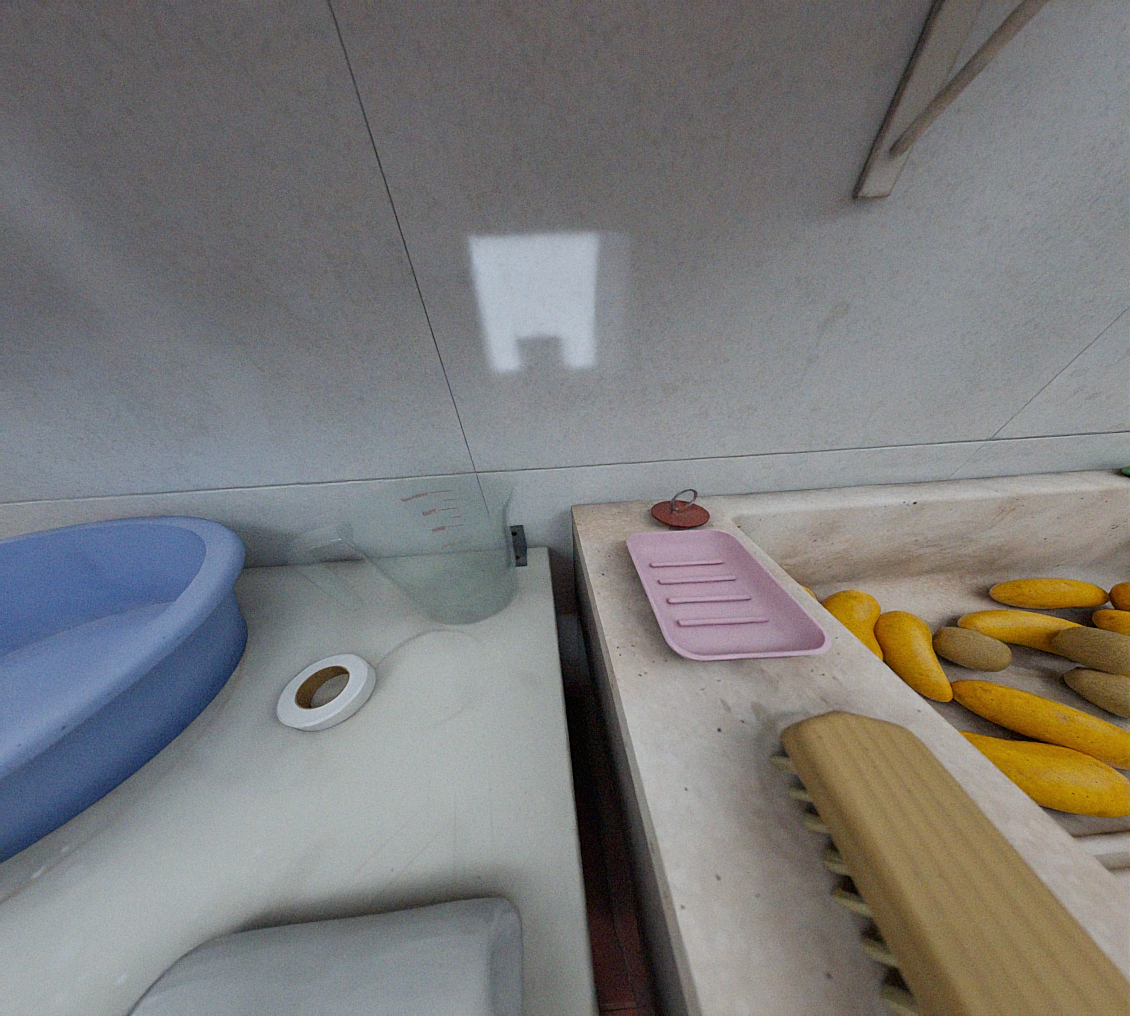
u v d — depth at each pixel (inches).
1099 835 7.79
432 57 5.51
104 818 6.94
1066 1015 2.60
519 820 6.61
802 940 3.79
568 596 18.89
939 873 3.29
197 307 7.78
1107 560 16.10
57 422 9.53
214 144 6.02
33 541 10.53
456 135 6.14
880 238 7.75
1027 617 12.92
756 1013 3.40
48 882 6.13
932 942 2.94
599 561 10.11
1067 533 14.50
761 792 4.99
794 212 7.29
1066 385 11.02
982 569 15.96
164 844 6.53
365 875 6.03
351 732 8.24
